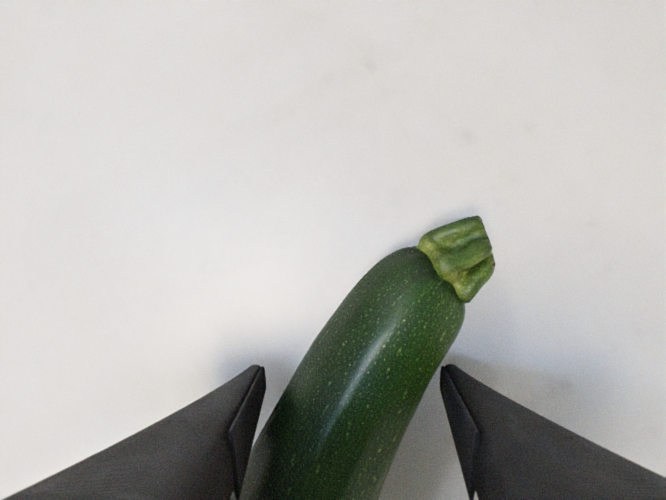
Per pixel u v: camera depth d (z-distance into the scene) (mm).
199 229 153
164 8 152
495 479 89
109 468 85
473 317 150
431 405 151
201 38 152
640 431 149
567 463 84
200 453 92
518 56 148
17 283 156
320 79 151
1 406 157
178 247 153
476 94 149
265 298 152
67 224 155
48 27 154
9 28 154
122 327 154
